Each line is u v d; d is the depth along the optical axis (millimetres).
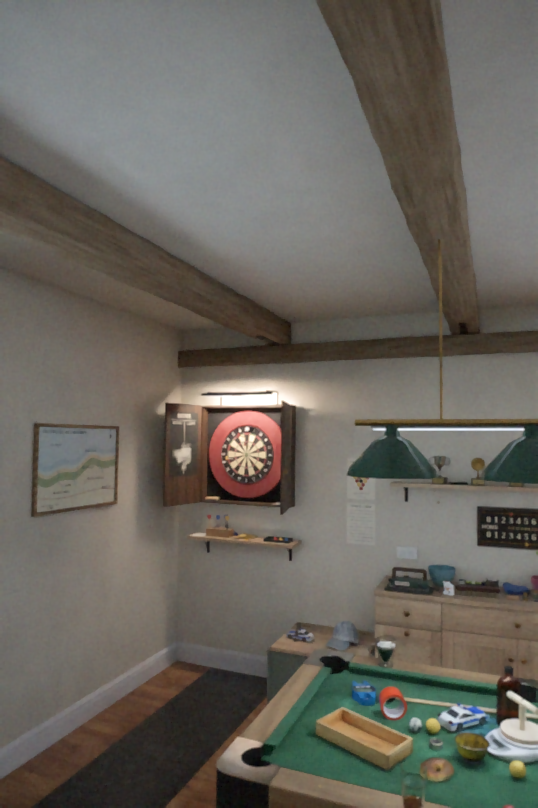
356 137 1663
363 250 2669
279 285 3299
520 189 1985
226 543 4430
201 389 4601
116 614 3831
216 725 3474
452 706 2136
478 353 3736
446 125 1291
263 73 1370
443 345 3816
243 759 1752
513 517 3624
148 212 2242
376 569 3965
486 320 3782
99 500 3672
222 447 4433
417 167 1491
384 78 1122
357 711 2112
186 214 2260
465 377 3813
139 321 4133
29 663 3095
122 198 2110
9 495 2993
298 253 2725
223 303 3240
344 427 4119
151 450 4260
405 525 3907
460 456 3794
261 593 4290
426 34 998
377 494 3996
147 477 4206
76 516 3479
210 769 3001
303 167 1856
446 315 3277
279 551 4255
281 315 4098
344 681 2381
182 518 4597
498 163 1801
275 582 4252
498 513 3646
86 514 3566
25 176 1857
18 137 1671
